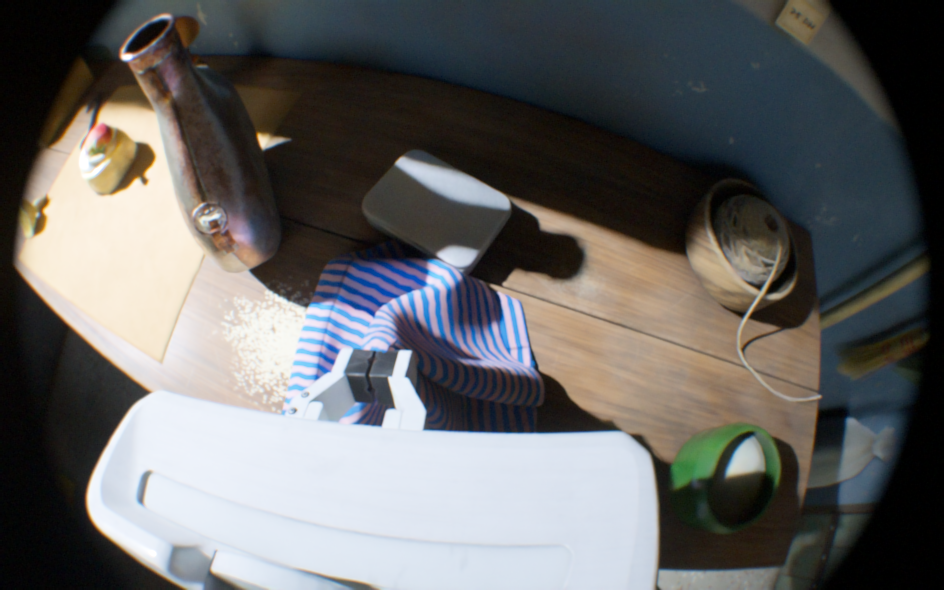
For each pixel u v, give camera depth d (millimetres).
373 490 106
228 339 276
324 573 85
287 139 346
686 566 237
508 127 367
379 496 105
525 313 303
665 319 310
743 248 273
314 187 328
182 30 243
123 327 267
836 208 319
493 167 348
